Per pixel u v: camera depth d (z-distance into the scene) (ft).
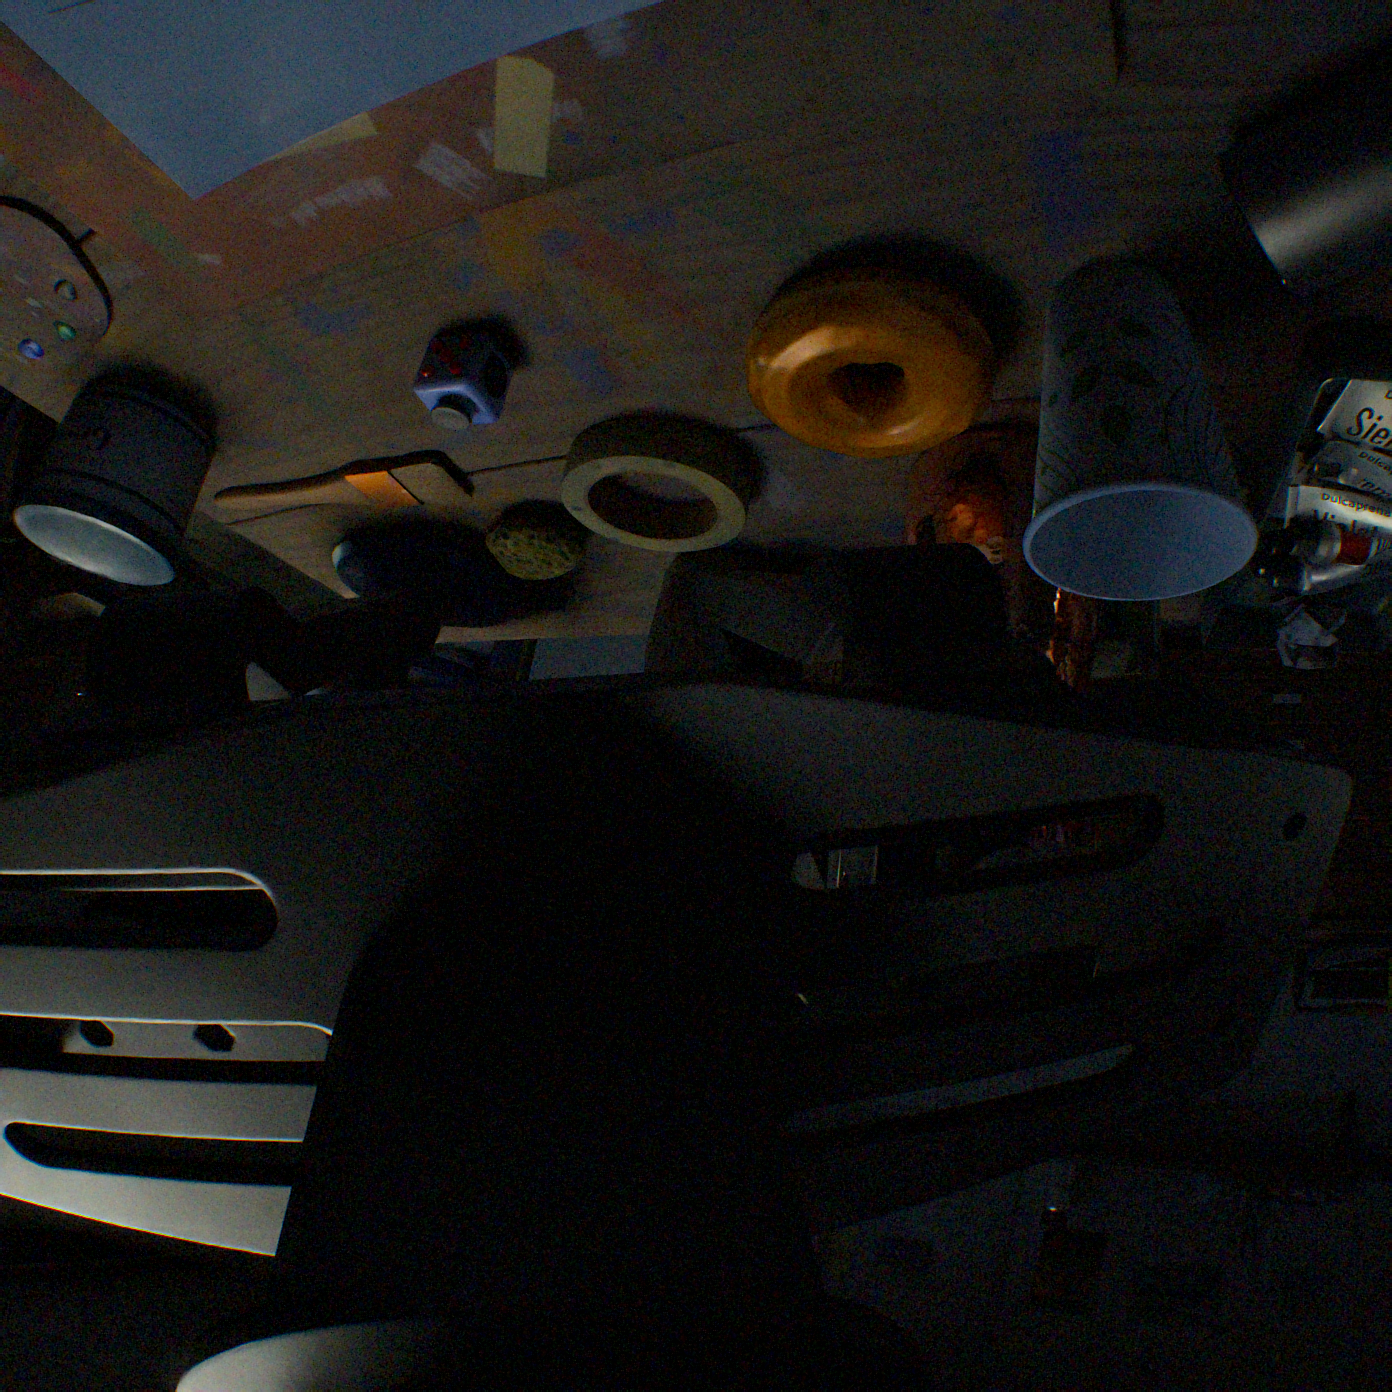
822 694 0.187
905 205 0.897
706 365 1.247
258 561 8.784
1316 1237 5.174
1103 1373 5.493
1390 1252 4.808
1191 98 0.662
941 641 0.317
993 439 1.242
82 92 0.758
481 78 0.770
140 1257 7.189
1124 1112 0.263
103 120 0.808
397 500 1.728
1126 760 0.204
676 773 0.189
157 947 0.191
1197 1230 5.675
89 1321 5.841
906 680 0.286
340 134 0.850
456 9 0.684
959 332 0.966
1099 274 0.901
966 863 0.272
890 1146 0.249
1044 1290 6.024
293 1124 0.218
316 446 1.617
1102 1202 6.131
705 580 0.535
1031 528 0.871
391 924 0.195
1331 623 1.383
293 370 1.374
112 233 1.009
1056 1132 0.261
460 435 1.524
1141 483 0.756
